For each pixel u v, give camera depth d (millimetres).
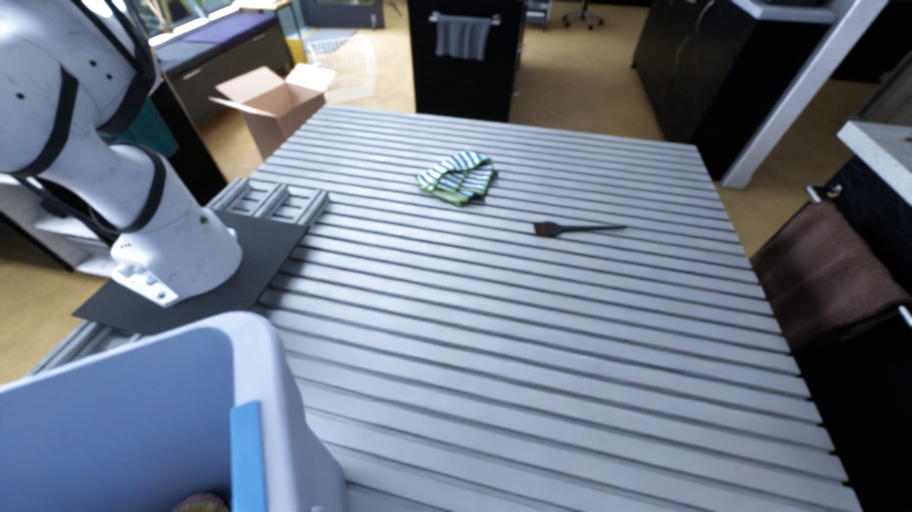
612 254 709
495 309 620
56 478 257
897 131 672
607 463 457
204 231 571
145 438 269
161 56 2178
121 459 274
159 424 265
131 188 456
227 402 282
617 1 4774
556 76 3102
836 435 686
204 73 2283
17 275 1564
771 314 613
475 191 812
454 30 1749
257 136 1850
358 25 4010
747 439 476
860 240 641
